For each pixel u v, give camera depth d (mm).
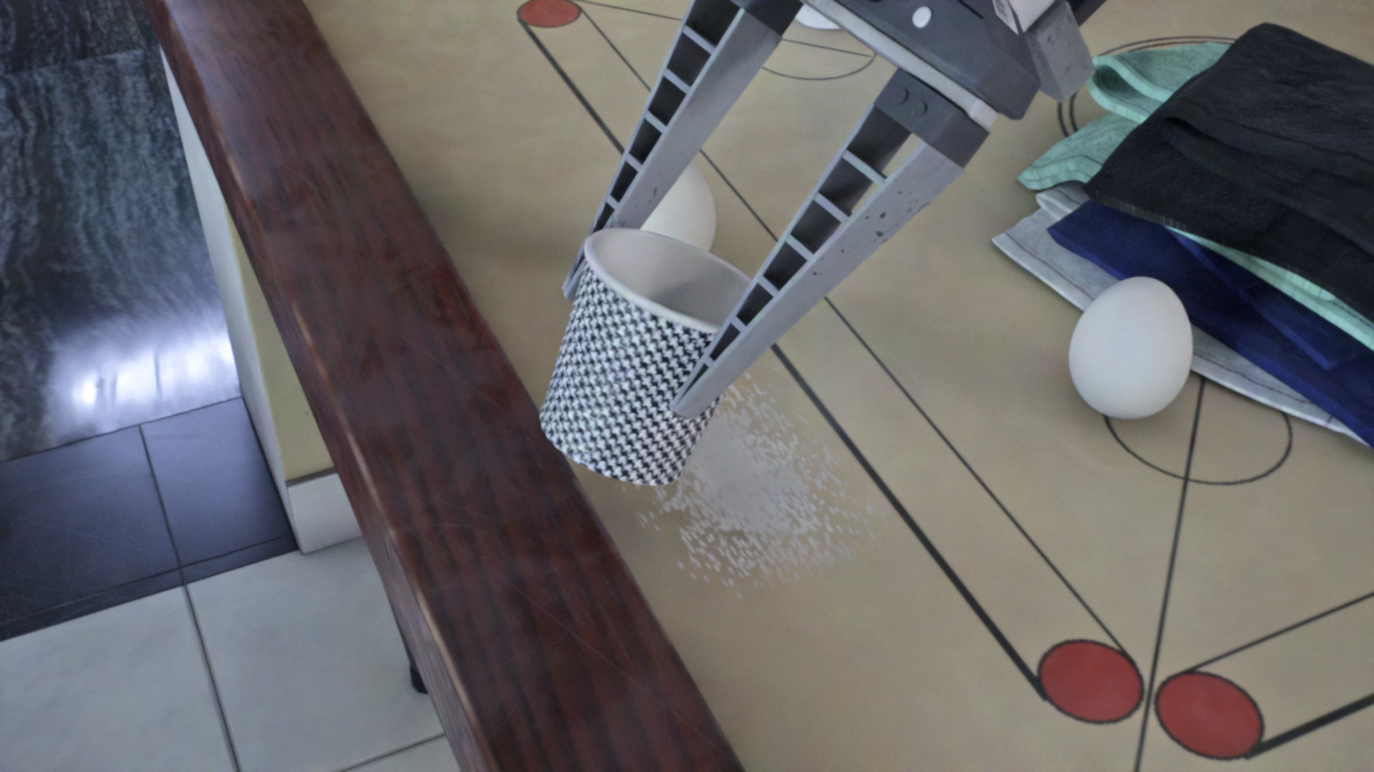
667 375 452
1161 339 522
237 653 1270
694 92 469
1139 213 607
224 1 744
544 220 643
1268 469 538
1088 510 522
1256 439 550
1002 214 651
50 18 2061
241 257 1145
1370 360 562
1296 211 582
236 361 1451
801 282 428
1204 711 461
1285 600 494
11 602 1307
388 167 639
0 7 2081
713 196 658
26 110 1889
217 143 665
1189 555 508
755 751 448
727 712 458
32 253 1672
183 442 1456
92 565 1339
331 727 1217
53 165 1800
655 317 443
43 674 1251
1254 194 592
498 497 498
